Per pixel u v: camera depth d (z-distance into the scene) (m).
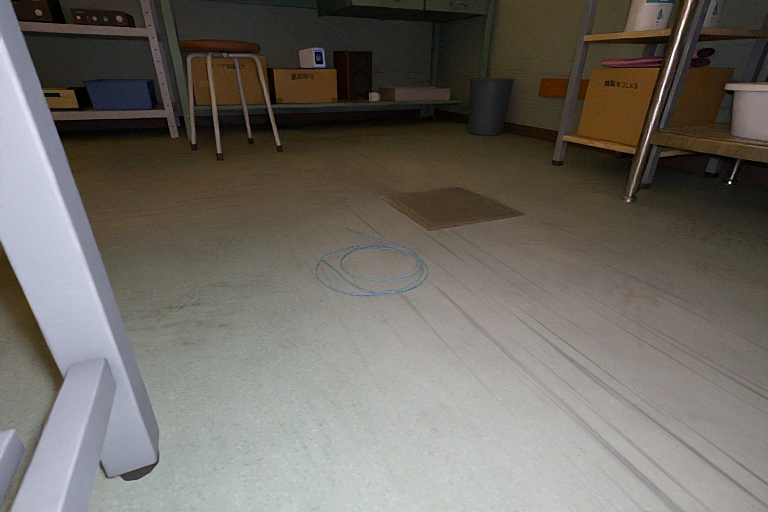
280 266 0.770
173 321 0.602
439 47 2.894
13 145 0.238
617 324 0.608
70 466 0.227
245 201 1.133
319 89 2.277
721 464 0.396
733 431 0.432
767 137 0.921
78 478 0.230
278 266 0.770
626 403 0.465
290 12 2.444
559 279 0.735
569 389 0.484
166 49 2.271
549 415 0.447
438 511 0.350
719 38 1.265
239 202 1.124
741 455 0.406
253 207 1.087
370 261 0.794
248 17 2.367
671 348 0.558
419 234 0.925
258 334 0.575
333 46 2.622
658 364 0.527
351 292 0.684
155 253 0.817
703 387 0.491
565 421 0.440
